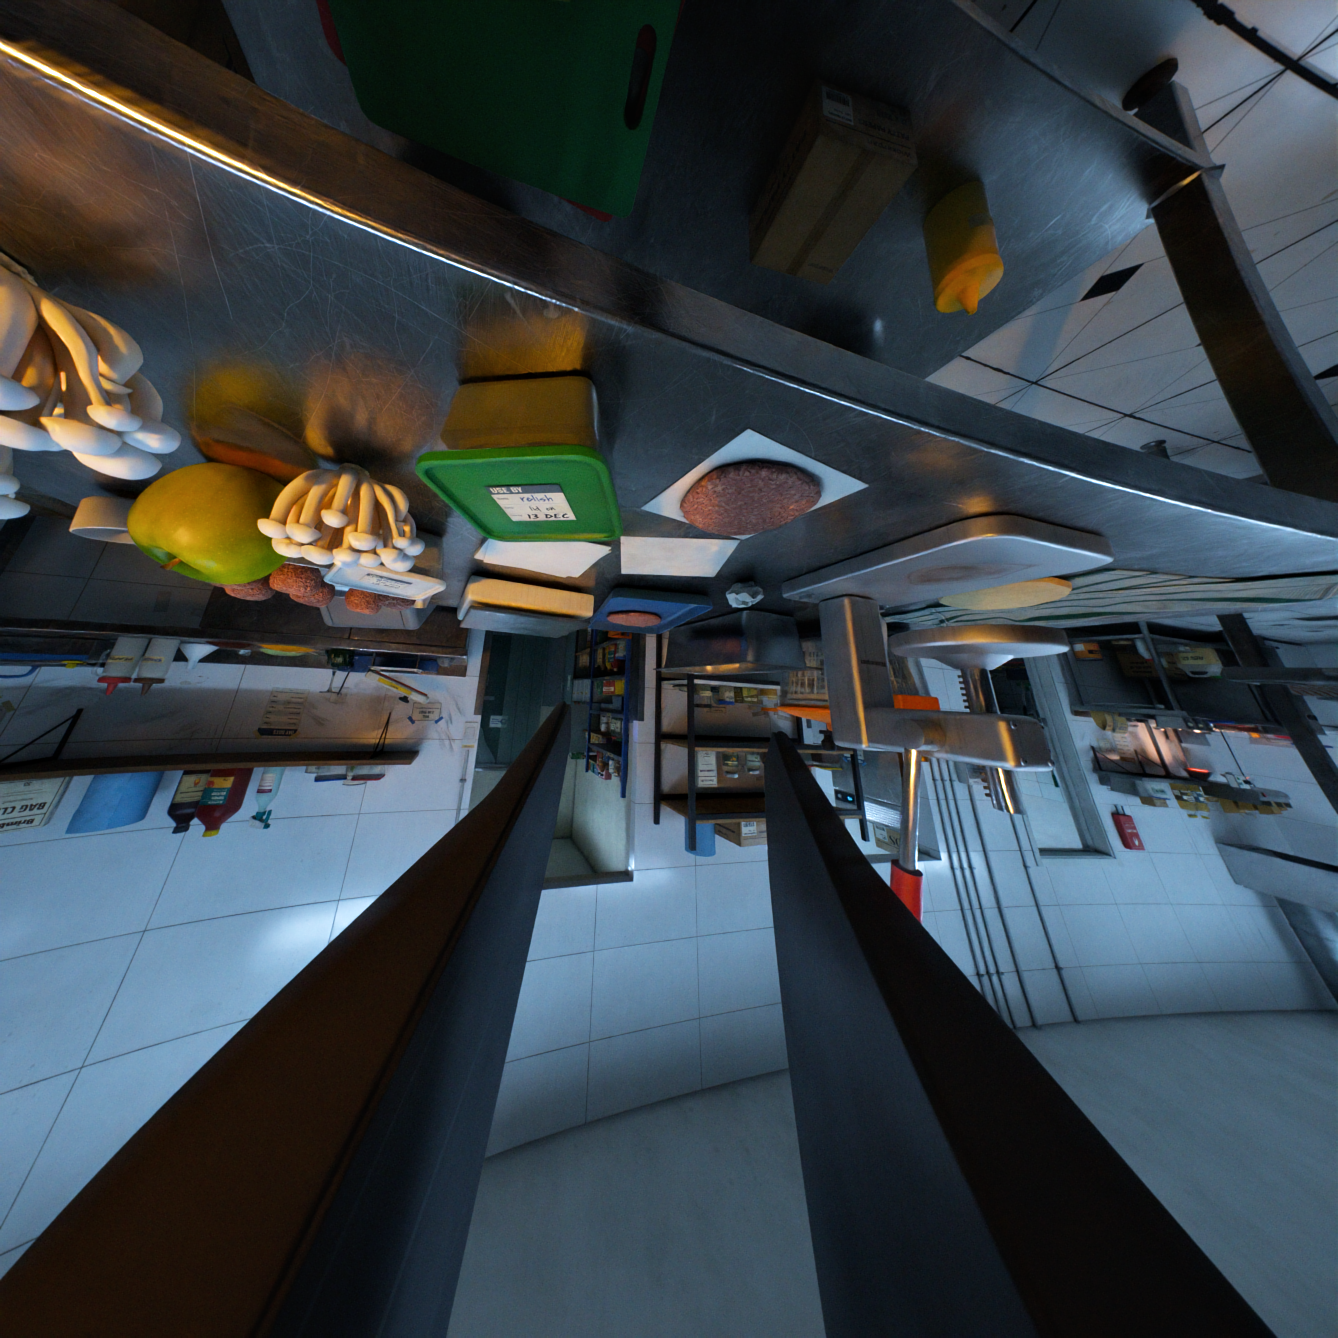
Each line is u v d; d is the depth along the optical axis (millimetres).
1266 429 560
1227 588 482
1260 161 850
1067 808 5597
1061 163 635
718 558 478
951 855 3110
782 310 837
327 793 1991
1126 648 4148
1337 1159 2573
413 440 285
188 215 161
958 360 1218
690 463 294
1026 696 6063
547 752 78
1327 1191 2394
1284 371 560
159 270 183
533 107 562
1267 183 880
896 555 405
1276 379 563
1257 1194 2281
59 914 1675
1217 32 713
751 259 657
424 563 441
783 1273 1648
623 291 191
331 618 1390
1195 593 512
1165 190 674
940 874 3053
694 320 203
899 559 402
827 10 509
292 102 605
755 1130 2050
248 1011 1752
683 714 2713
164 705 1893
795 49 532
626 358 207
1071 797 3884
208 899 1787
